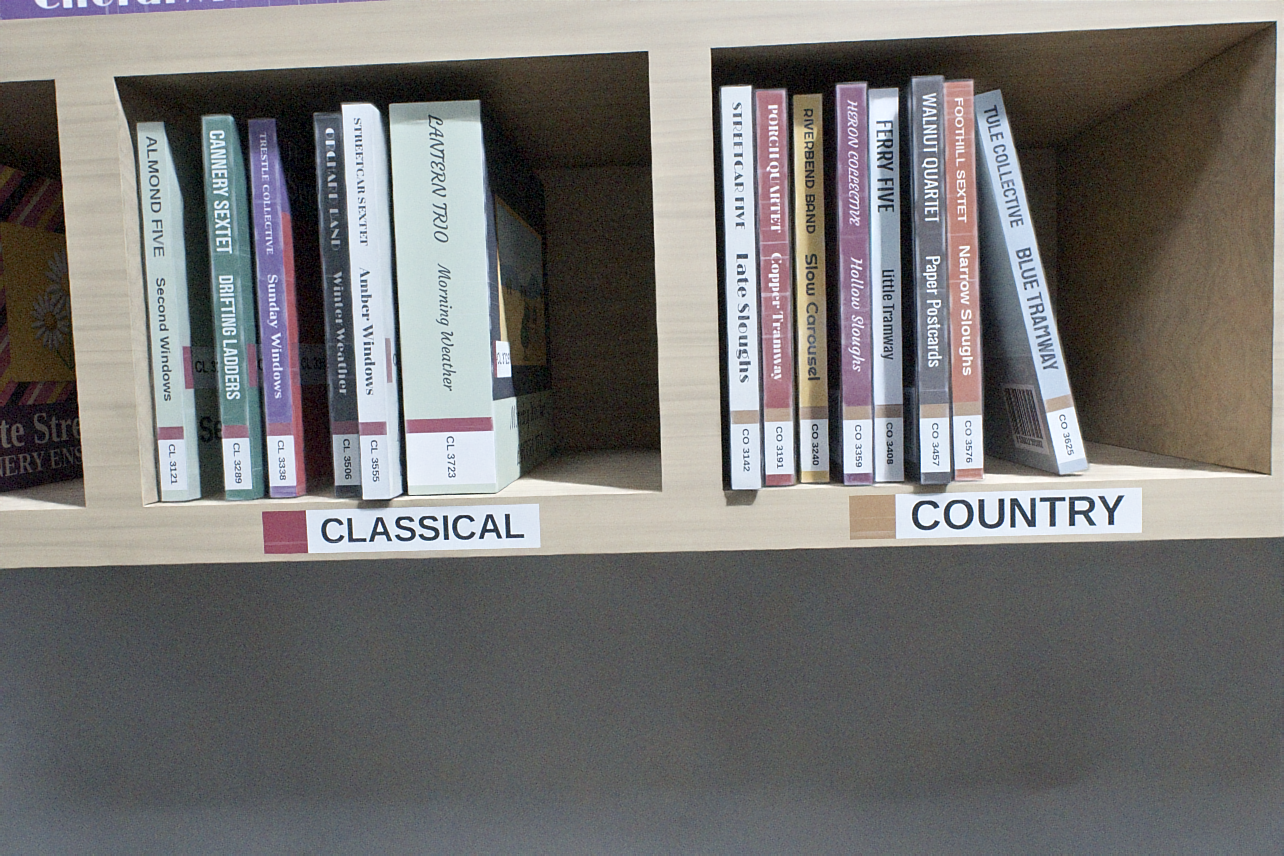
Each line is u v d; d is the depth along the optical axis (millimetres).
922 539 294
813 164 296
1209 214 317
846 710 471
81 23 294
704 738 475
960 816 472
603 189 452
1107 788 468
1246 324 298
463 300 301
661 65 287
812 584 467
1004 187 294
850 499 293
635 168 451
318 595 478
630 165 450
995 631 465
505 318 328
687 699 474
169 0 303
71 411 399
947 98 287
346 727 482
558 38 288
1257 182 290
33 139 366
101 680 486
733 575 468
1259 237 290
